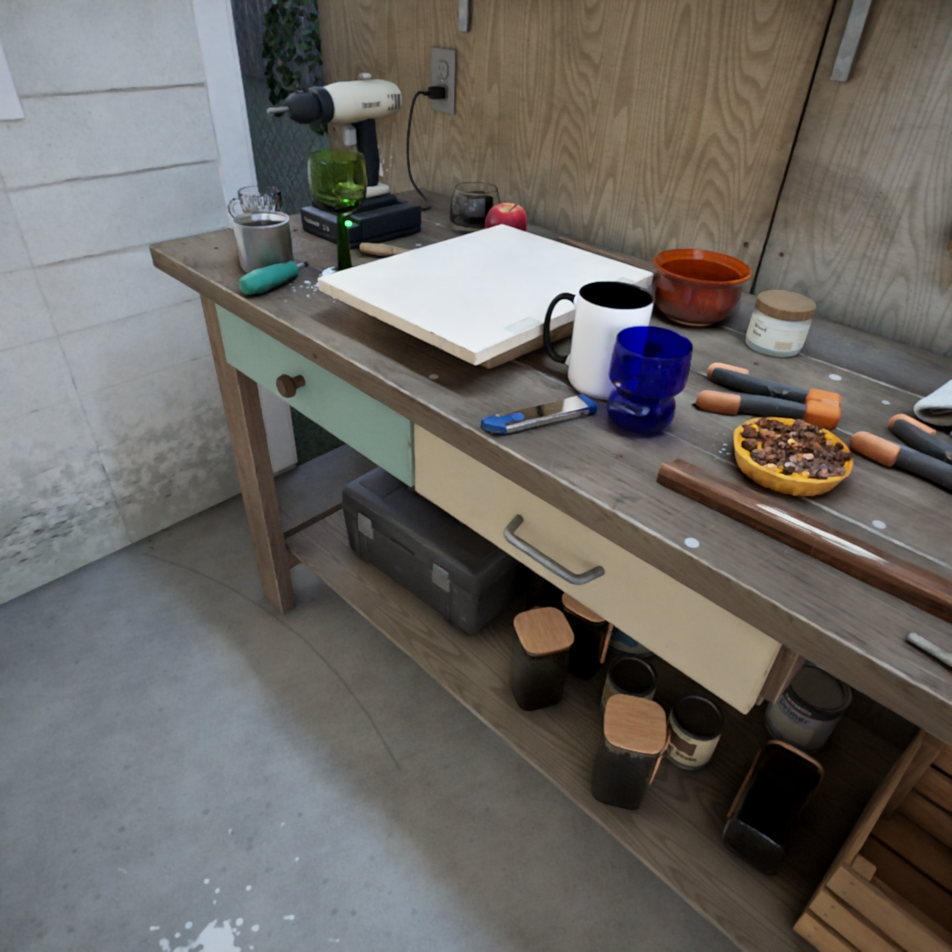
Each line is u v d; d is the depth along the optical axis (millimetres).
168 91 1445
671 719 1168
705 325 1018
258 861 1224
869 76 908
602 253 1195
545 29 1204
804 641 570
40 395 1524
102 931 1127
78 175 1389
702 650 696
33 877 1187
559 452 739
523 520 815
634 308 760
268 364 1121
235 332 1159
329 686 1522
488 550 1340
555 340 952
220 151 1565
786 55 965
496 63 1302
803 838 1099
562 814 1315
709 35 1023
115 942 1115
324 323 971
